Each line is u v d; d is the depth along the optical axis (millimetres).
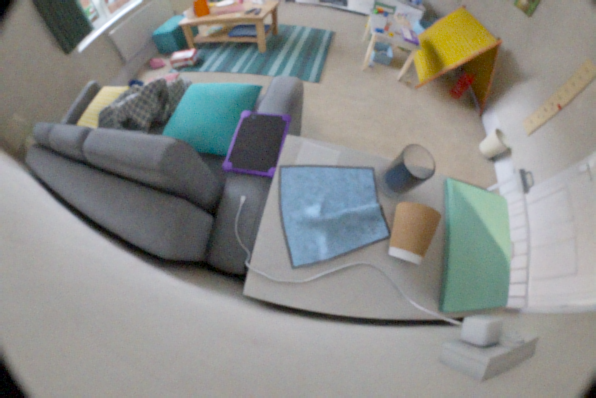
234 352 159
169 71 1662
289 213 421
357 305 362
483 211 425
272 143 661
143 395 51
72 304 82
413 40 1289
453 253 383
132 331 112
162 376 78
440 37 1514
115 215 378
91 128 448
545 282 563
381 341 263
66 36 527
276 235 405
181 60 1581
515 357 93
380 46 1855
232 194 607
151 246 368
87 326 74
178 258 421
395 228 375
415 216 344
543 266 624
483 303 335
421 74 1673
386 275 383
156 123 893
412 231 340
